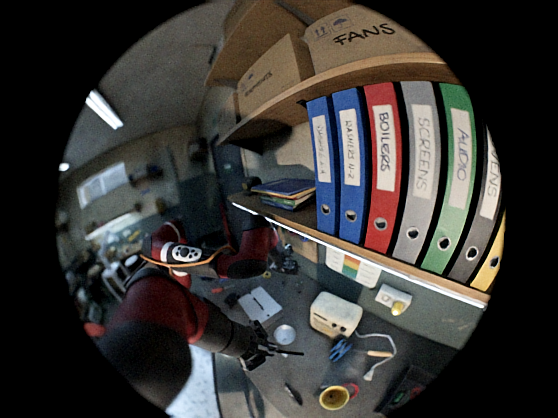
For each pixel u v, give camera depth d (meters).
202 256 0.338
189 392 0.226
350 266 0.599
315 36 0.124
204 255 0.337
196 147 1.864
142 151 1.650
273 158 0.771
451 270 0.104
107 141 0.870
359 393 0.194
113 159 1.242
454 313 0.162
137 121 1.041
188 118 1.858
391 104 0.120
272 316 0.617
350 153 0.213
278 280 0.934
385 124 0.143
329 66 0.156
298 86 0.215
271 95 0.296
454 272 0.098
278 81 0.257
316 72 0.180
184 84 0.885
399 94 0.156
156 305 0.079
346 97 0.167
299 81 0.220
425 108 0.082
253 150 0.798
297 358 0.432
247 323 0.639
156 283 0.115
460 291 0.078
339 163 0.262
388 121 0.137
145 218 1.989
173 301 0.111
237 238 2.259
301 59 0.198
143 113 0.967
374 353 0.338
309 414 0.159
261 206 0.578
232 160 1.330
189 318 0.132
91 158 0.805
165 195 2.201
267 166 0.844
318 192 0.306
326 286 0.798
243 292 0.859
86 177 0.827
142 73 0.372
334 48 0.124
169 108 1.232
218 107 1.123
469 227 0.075
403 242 0.182
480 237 0.055
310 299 0.749
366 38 0.073
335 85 0.187
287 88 0.251
